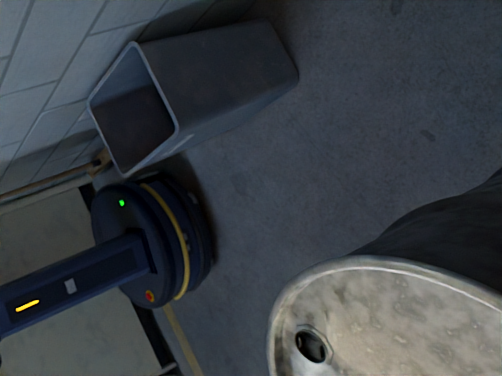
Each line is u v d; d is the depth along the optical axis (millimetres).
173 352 2647
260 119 1665
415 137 1268
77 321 2565
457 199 744
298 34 1450
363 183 1428
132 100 1699
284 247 1756
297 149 1580
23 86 1403
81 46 1323
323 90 1440
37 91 1473
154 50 1358
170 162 2148
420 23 1177
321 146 1504
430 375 643
